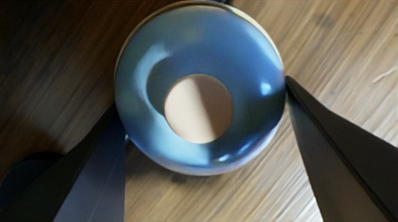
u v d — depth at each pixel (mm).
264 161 140
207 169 110
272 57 110
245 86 104
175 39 113
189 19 116
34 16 173
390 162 67
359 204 67
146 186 153
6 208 87
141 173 154
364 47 132
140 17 158
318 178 92
